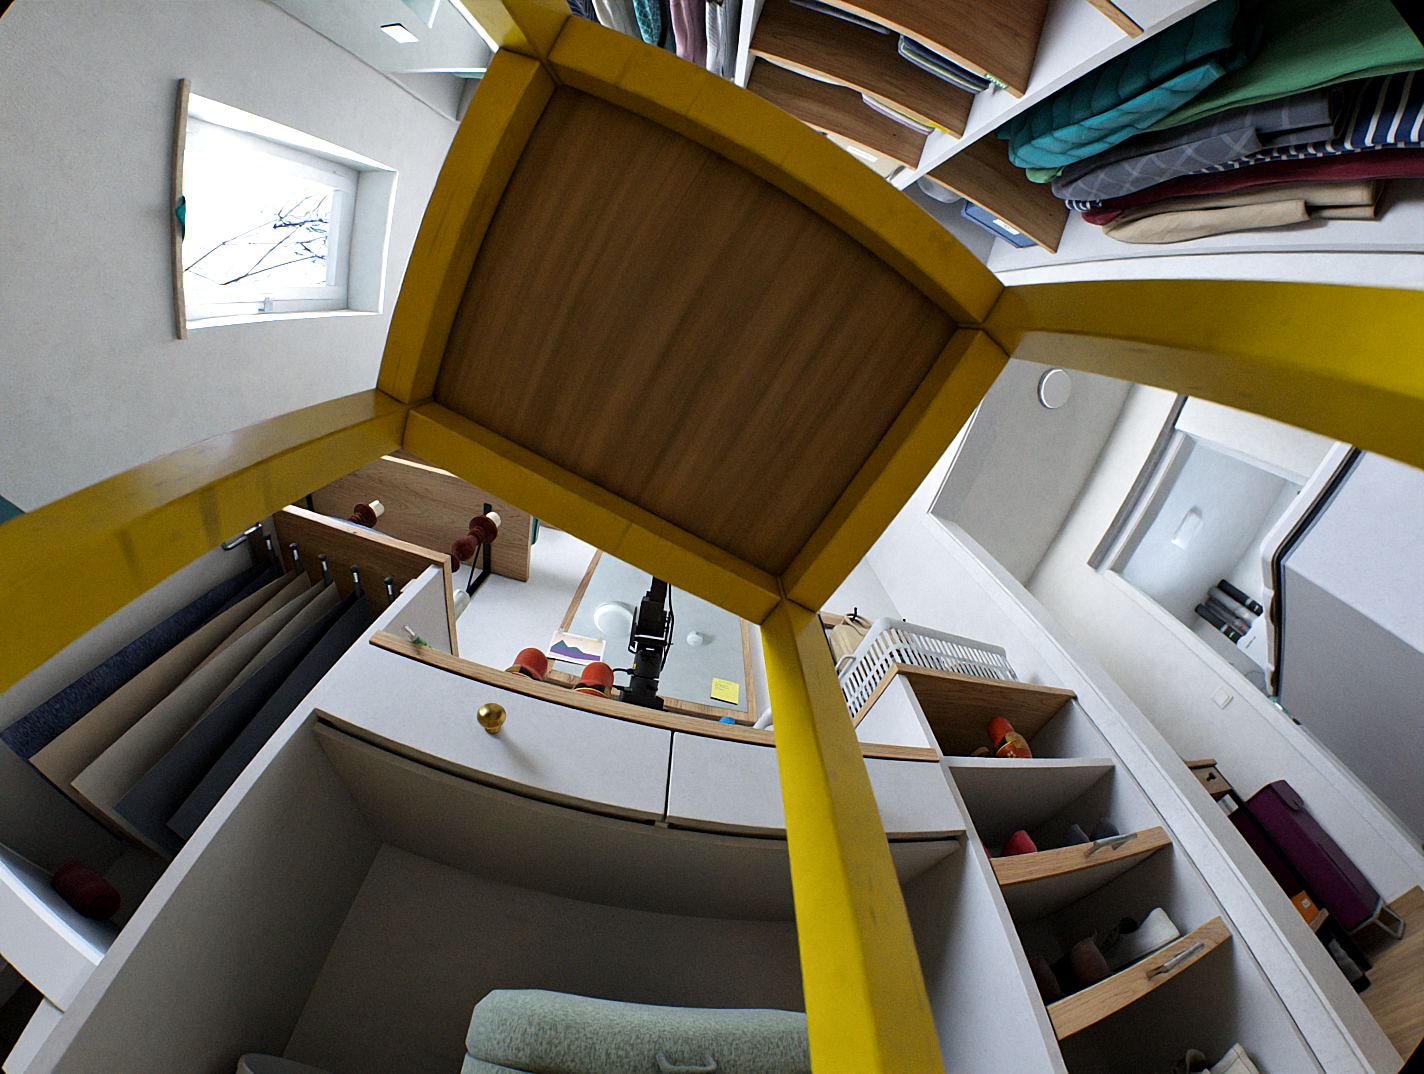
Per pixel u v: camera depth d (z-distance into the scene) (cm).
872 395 28.4
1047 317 16.9
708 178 21.8
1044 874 40.0
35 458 31.6
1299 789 64.2
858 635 133.9
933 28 44.9
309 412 18.9
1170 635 139.9
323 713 35.8
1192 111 30.2
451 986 38.3
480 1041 18.3
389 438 25.0
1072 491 215.7
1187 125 35.6
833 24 60.9
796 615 31.4
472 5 10.9
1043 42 41.1
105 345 41.4
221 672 38.4
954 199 110.7
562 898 56.0
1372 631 27.2
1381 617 25.1
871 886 14.2
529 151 20.6
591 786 40.8
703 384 28.5
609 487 32.3
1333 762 57.6
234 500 13.3
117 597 8.1
